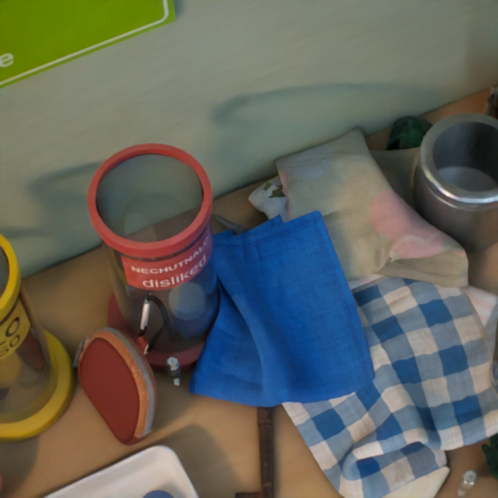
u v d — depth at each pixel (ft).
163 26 2.807
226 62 3.038
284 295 3.361
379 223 3.343
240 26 2.937
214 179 3.494
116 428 3.191
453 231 3.369
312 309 3.349
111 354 3.077
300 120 3.428
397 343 3.265
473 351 3.270
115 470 3.128
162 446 3.138
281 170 3.432
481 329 3.291
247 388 3.261
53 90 2.826
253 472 3.204
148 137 3.166
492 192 3.227
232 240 3.395
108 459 3.225
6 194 3.097
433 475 3.160
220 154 3.394
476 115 3.334
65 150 3.051
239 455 3.225
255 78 3.154
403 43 3.322
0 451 3.238
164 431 3.258
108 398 3.157
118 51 2.812
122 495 3.167
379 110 3.575
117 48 2.801
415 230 3.332
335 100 3.420
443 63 3.507
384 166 3.590
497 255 3.473
